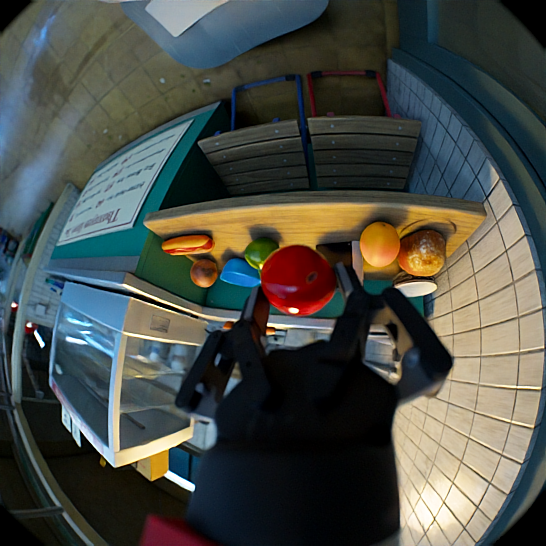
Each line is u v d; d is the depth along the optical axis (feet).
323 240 1.191
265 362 0.312
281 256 0.463
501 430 0.257
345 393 0.213
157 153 1.882
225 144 1.669
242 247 1.444
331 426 0.184
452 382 0.840
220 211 1.061
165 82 1.935
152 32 0.745
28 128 1.669
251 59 1.687
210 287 2.155
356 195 0.853
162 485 4.634
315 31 1.210
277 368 0.292
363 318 0.302
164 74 1.801
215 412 0.257
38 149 2.415
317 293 0.423
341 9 0.840
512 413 0.243
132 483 4.102
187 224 1.223
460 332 0.889
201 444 5.260
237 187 2.243
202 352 0.385
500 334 0.504
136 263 1.256
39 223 4.878
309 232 1.133
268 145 1.641
